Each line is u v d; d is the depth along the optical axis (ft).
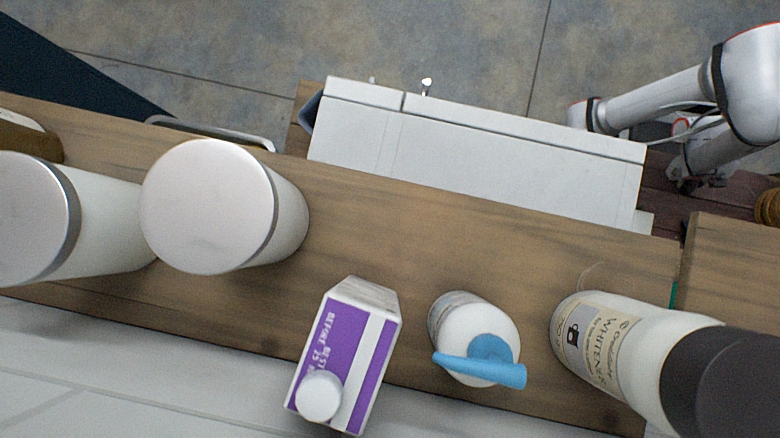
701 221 1.759
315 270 1.519
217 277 1.518
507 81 7.063
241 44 7.097
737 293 1.743
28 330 1.264
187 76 7.067
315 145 1.760
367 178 1.537
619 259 1.522
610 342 1.113
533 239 1.525
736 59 2.689
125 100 4.044
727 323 1.736
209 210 1.036
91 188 1.163
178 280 1.517
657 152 4.544
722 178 3.967
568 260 1.521
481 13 7.127
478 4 7.135
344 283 1.198
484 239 1.525
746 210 4.510
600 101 3.717
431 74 7.070
